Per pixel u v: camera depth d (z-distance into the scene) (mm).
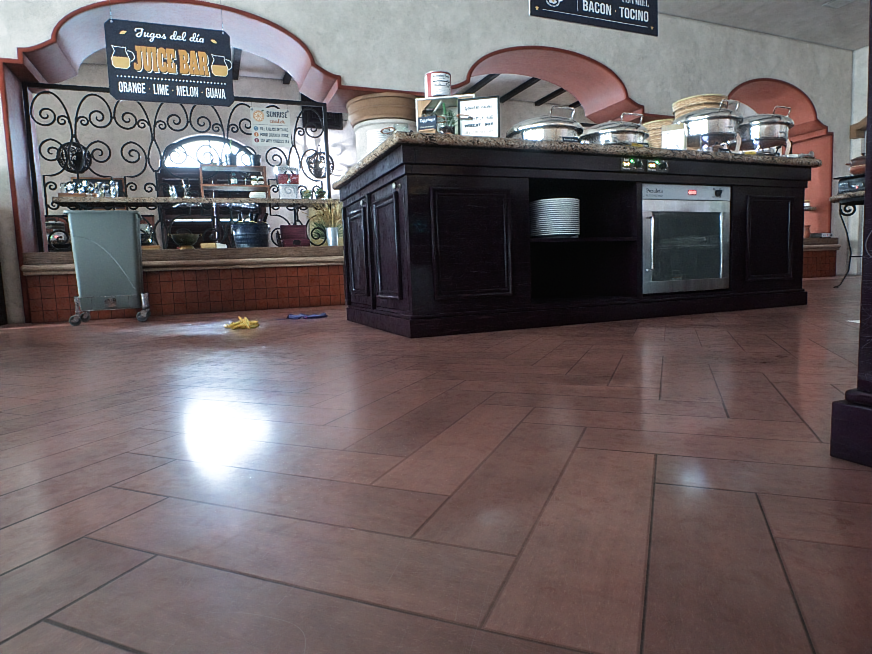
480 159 2596
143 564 585
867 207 768
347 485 789
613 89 7166
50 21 4741
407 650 437
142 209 7761
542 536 616
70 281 4814
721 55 7639
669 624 455
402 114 5984
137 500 761
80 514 720
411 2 5930
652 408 1143
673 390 1298
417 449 939
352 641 450
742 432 958
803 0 6920
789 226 3454
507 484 770
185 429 1121
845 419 797
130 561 593
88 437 1087
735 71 7761
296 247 5500
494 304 2716
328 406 1275
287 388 1501
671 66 7323
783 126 3453
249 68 7818
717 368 1543
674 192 3100
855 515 630
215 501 748
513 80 8771
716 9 7116
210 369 1875
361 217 3267
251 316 4506
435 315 2590
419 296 2565
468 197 2616
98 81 7428
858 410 780
